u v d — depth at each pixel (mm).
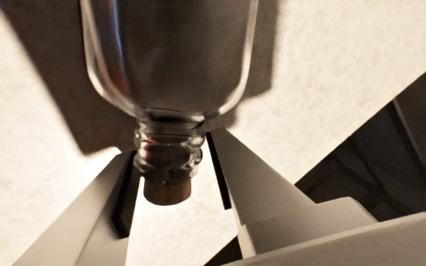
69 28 74
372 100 117
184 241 117
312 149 118
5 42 72
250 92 98
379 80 114
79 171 91
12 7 69
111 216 59
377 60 109
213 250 125
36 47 74
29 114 80
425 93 461
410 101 508
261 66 95
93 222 52
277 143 111
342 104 113
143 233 109
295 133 112
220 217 118
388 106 396
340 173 1003
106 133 88
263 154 111
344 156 1042
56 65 77
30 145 83
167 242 115
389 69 113
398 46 110
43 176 88
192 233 117
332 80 107
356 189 922
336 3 94
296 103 106
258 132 106
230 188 53
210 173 107
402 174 806
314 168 1097
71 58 77
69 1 72
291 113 107
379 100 118
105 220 56
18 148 83
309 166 122
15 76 75
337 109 114
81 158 89
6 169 84
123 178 72
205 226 118
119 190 67
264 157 112
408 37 109
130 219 64
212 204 114
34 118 81
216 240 123
